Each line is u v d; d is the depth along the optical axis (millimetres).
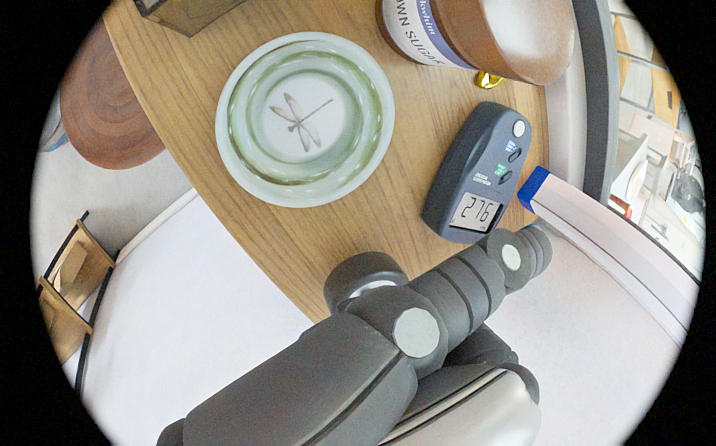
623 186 836
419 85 170
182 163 138
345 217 201
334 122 155
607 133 191
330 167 166
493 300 81
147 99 110
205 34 107
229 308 438
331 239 206
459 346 83
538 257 99
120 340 493
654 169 2940
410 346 62
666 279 114
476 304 76
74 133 242
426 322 66
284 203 152
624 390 138
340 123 157
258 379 50
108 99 259
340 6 126
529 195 249
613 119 184
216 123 117
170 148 131
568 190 219
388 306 67
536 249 100
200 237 695
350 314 68
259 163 147
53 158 609
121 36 80
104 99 255
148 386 349
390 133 155
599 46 141
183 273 592
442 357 66
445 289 76
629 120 2281
